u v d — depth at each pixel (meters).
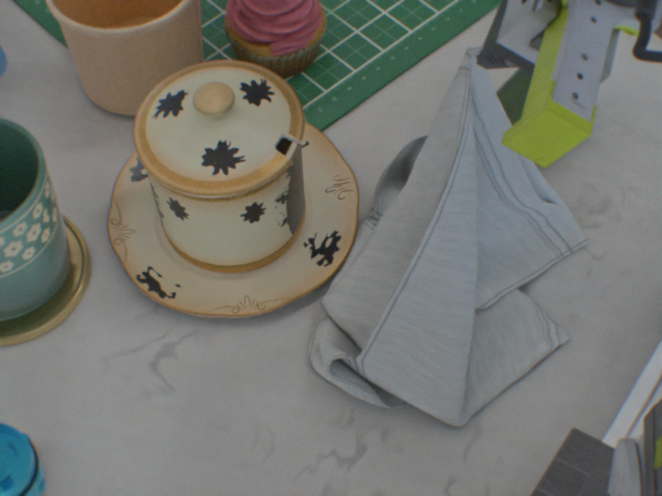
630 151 0.877
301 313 0.817
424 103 0.905
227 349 0.805
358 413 0.779
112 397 0.790
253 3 0.879
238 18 0.889
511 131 0.550
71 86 0.924
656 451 0.482
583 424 0.770
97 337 0.813
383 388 0.770
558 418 0.773
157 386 0.793
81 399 0.790
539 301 0.816
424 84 0.914
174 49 0.864
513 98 0.845
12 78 0.931
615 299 0.815
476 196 0.703
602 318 0.808
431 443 0.767
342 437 0.771
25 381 0.797
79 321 0.819
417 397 0.758
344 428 0.774
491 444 0.765
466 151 0.677
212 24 0.947
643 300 0.814
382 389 0.784
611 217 0.849
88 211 0.865
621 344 0.798
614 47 0.572
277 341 0.807
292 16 0.884
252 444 0.770
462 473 0.756
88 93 0.907
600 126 0.889
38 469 0.748
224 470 0.762
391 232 0.781
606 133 0.886
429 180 0.727
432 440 0.768
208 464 0.764
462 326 0.733
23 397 0.791
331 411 0.780
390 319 0.736
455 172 0.679
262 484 0.756
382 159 0.880
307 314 0.817
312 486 0.755
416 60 0.922
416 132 0.891
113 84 0.876
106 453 0.770
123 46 0.842
